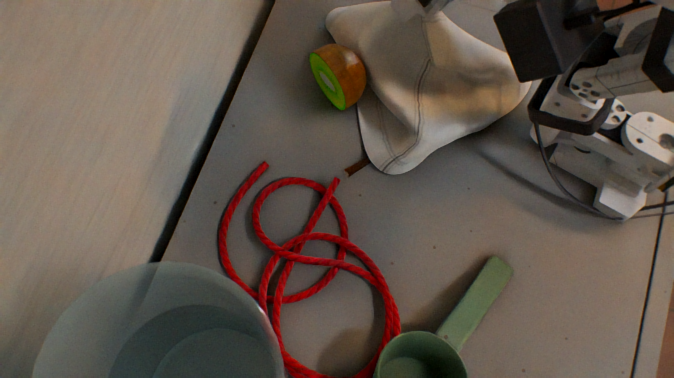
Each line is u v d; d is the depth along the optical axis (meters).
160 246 0.568
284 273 0.524
